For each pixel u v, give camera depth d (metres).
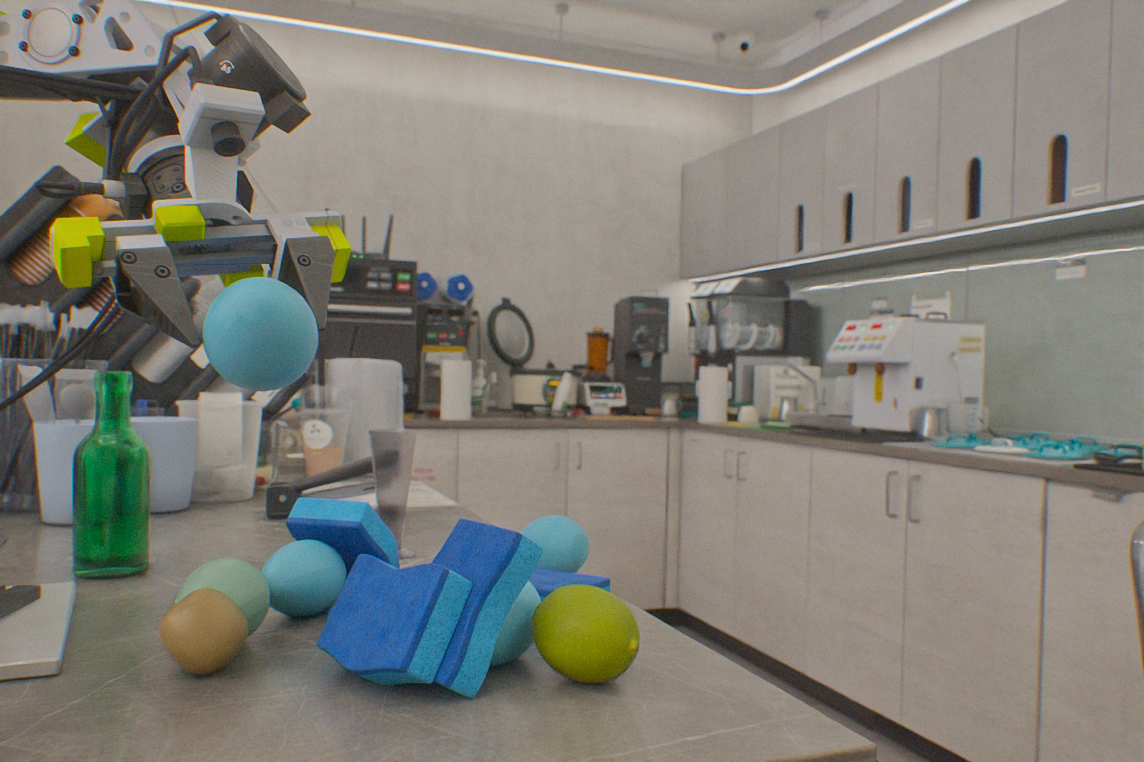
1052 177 2.825
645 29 4.617
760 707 0.541
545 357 4.696
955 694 2.475
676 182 4.946
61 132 3.871
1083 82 2.656
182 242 0.519
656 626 0.710
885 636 2.735
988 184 2.978
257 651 0.625
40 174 3.846
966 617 2.443
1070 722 2.152
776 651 3.262
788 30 4.586
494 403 4.182
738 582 3.504
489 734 0.492
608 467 3.826
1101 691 2.078
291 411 3.393
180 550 0.955
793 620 3.169
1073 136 2.684
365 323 3.686
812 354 4.536
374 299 3.720
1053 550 2.203
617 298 4.836
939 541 2.538
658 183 4.907
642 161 4.869
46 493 1.077
